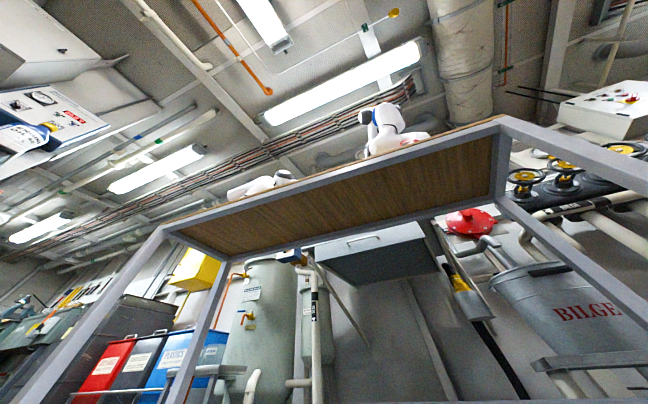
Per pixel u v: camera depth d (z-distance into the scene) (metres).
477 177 0.688
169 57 1.520
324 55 1.542
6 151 0.586
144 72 1.586
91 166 2.214
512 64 1.625
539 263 0.608
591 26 1.465
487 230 1.067
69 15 1.337
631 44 1.432
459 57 1.376
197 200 2.657
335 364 1.171
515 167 1.615
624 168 0.316
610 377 0.646
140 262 0.690
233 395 0.863
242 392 0.863
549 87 1.670
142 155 2.021
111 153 1.923
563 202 1.020
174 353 1.105
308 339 1.024
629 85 1.151
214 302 0.855
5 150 0.584
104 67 1.485
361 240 0.947
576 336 0.504
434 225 0.893
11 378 1.399
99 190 2.475
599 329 0.487
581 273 0.500
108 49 1.474
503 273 0.654
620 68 1.671
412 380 0.996
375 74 1.466
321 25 1.414
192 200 2.654
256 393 0.866
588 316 0.507
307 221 0.839
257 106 1.803
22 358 2.495
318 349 0.867
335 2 1.329
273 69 1.599
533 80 1.717
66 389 1.192
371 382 1.051
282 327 1.098
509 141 0.554
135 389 1.026
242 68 1.587
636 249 0.819
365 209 0.794
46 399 1.135
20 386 1.306
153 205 2.443
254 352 0.975
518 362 0.903
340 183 0.688
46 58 0.931
